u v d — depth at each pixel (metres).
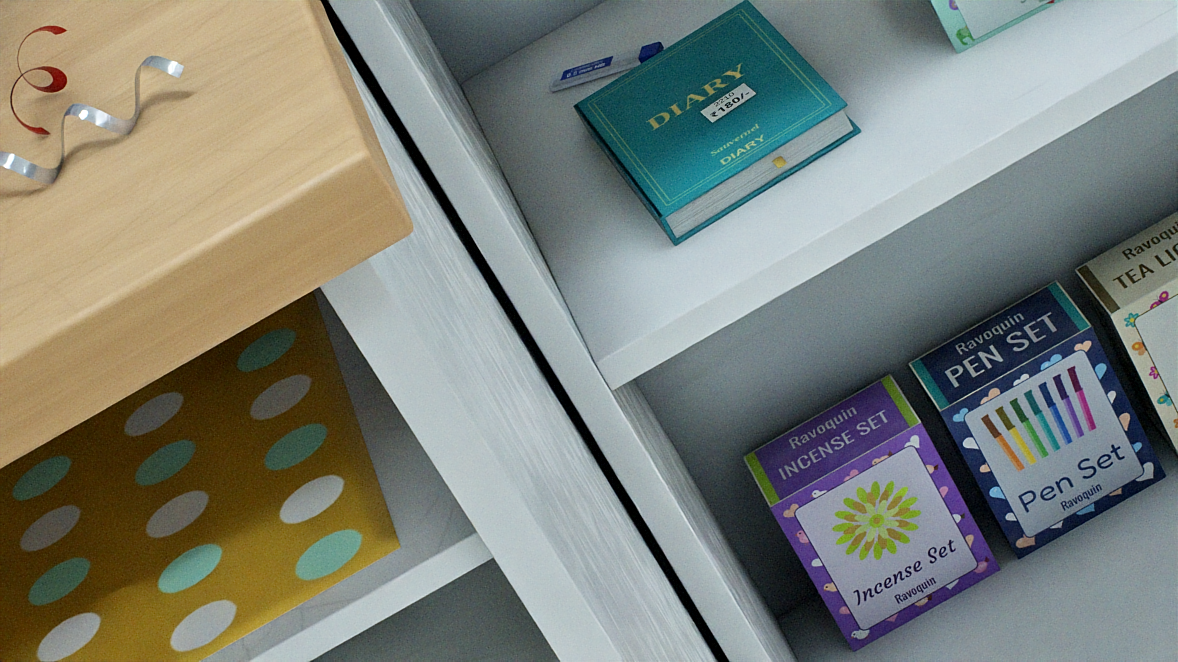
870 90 1.659
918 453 1.965
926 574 2.005
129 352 1.004
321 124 1.019
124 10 1.156
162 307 1.000
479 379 1.207
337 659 1.347
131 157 1.063
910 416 1.965
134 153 1.064
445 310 1.229
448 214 1.553
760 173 1.629
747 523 2.048
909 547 1.994
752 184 1.631
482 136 1.778
